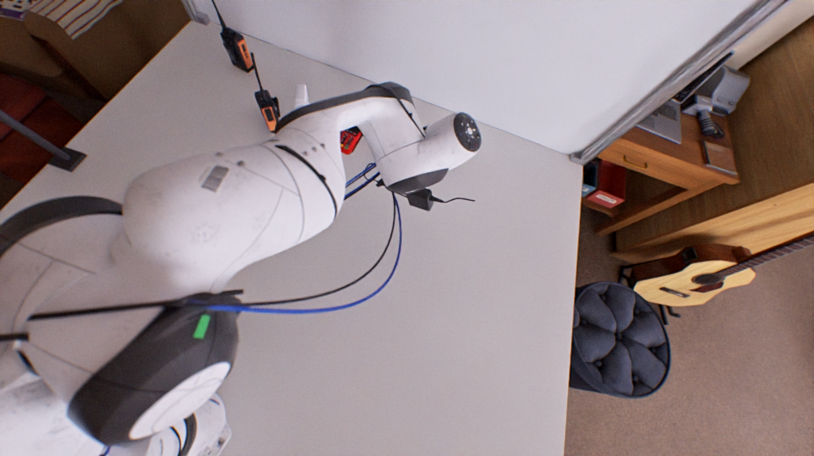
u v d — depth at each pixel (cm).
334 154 33.5
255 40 111.6
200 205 22.2
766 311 191.7
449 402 77.6
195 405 23.3
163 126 92.4
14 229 22.8
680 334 174.8
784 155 115.1
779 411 167.6
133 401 19.7
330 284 83.4
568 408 148.7
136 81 96.6
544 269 96.8
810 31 120.2
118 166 85.5
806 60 118.3
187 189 22.1
